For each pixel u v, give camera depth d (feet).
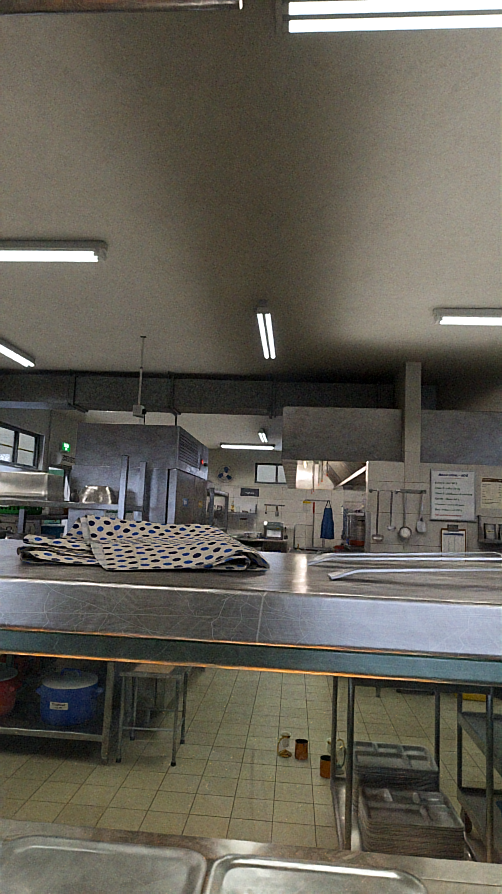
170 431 12.684
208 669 16.920
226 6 1.249
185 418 31.495
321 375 20.525
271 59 6.353
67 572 1.339
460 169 8.184
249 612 1.178
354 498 32.341
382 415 18.582
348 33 5.967
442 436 18.291
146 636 1.192
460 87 6.640
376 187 8.720
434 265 11.294
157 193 9.153
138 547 1.624
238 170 8.442
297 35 6.020
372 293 12.837
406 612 1.154
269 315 13.739
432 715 13.777
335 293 12.931
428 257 10.962
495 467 17.671
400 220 9.651
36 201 9.557
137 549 1.602
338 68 6.439
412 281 12.097
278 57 6.321
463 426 18.275
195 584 1.224
